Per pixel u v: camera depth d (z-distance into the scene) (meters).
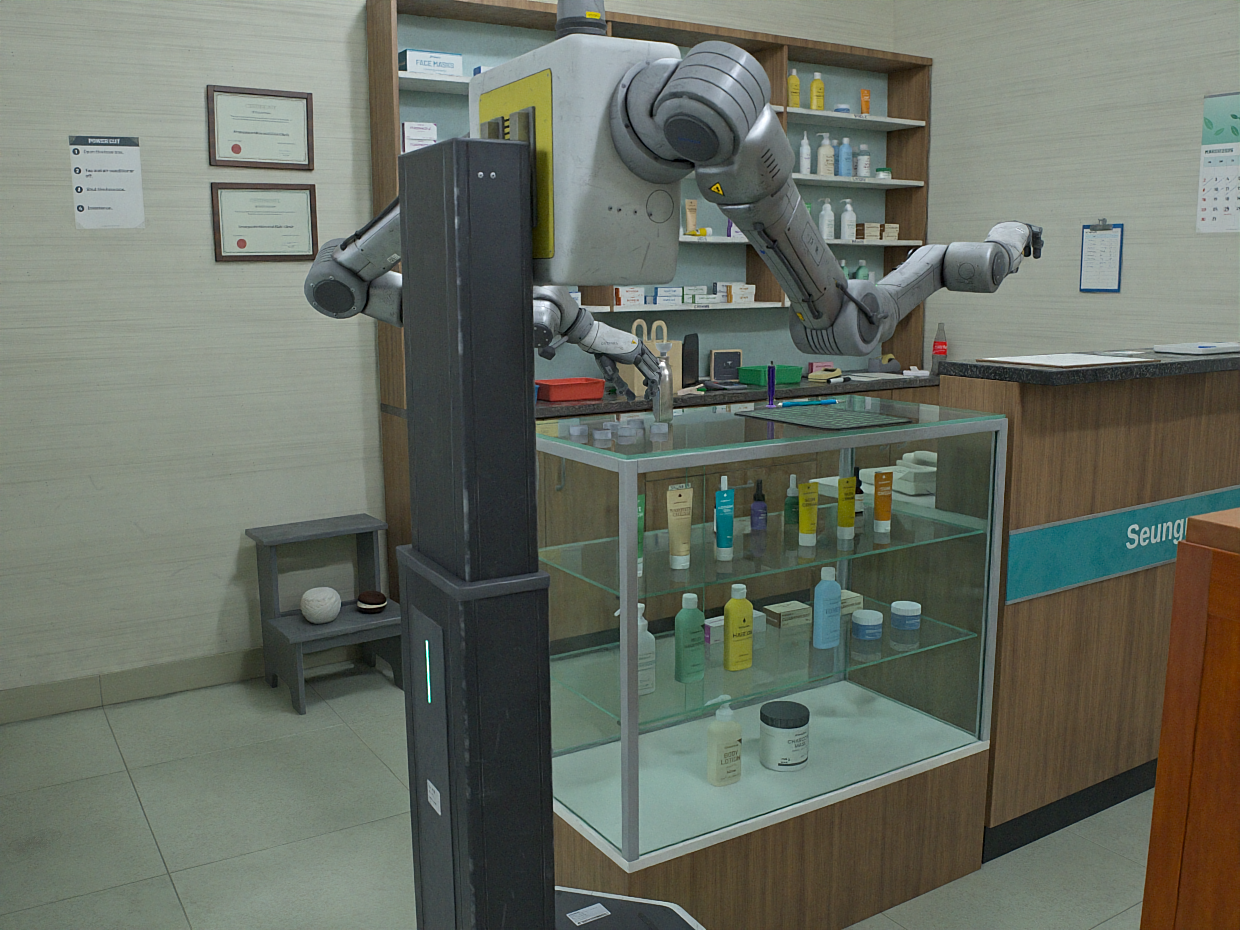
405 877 2.330
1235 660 1.195
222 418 3.358
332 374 3.522
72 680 3.218
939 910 2.182
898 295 1.552
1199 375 2.513
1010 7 4.063
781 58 4.010
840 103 4.447
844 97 4.453
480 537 1.284
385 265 1.719
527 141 1.242
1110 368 2.178
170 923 2.150
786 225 1.281
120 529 3.244
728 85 1.142
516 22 3.603
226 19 3.198
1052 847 2.415
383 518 3.682
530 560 1.320
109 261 3.126
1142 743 2.603
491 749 1.314
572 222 1.232
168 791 2.721
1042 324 4.094
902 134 4.527
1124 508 2.416
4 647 3.116
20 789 2.721
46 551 3.143
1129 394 2.374
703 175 1.228
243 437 3.400
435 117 3.561
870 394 4.176
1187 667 1.246
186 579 3.367
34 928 2.121
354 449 3.595
